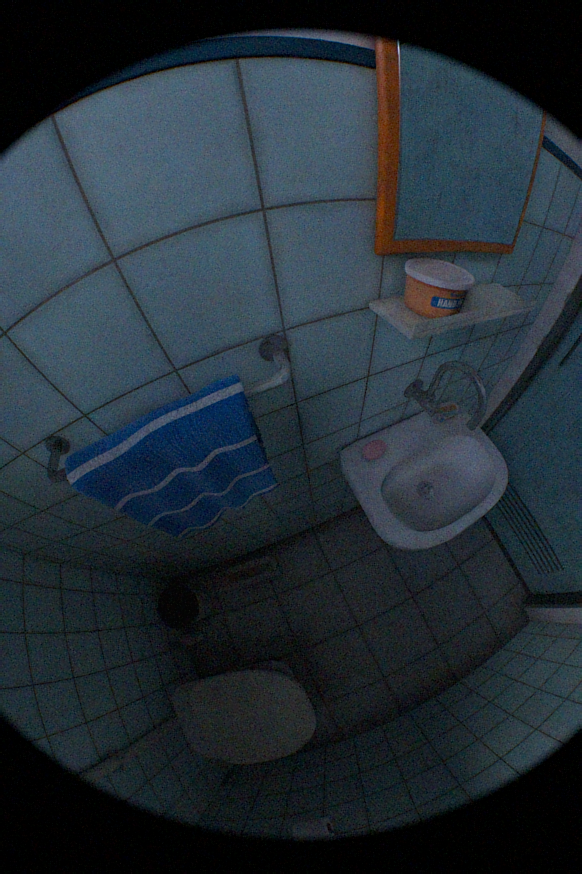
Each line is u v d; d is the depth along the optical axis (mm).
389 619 978
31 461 260
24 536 375
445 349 471
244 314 261
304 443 546
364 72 71
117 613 686
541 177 163
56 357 189
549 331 498
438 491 645
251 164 136
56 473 228
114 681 463
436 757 337
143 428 236
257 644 969
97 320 189
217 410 254
